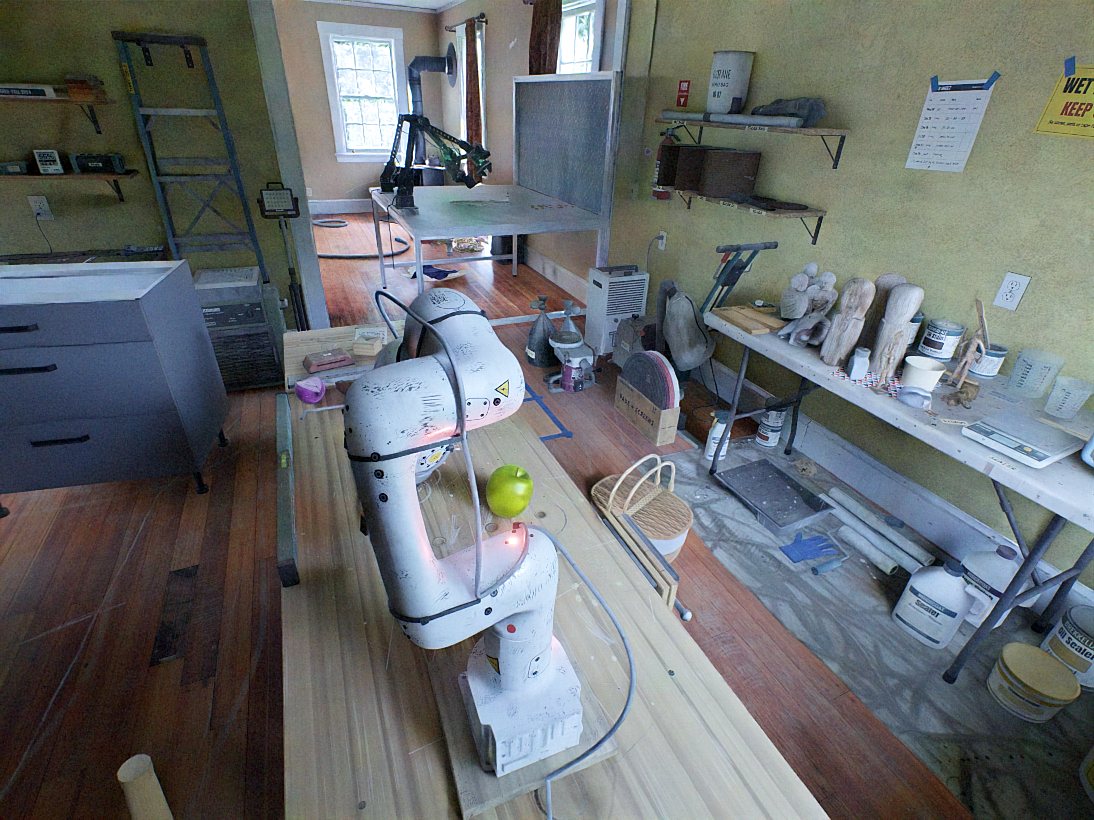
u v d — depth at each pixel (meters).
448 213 3.510
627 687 0.736
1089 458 1.294
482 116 6.102
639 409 2.792
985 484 1.973
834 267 2.384
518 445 1.242
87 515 2.129
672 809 0.610
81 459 2.002
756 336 2.061
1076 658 1.608
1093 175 1.565
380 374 0.464
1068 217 1.632
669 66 3.140
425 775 0.631
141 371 1.905
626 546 0.976
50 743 1.391
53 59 2.426
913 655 1.709
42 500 2.195
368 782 0.623
